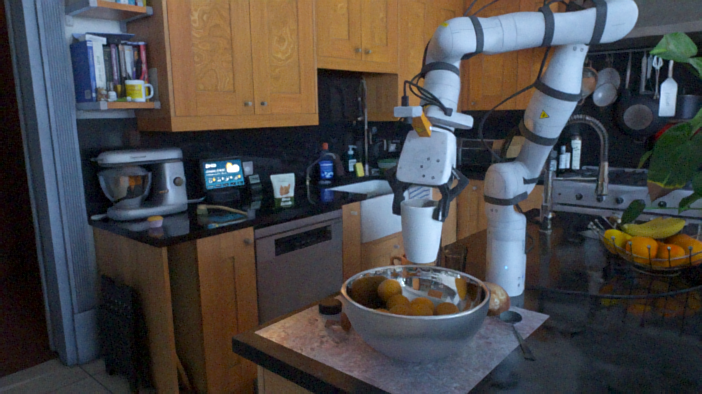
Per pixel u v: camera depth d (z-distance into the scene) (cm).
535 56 370.1
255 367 229.0
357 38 305.3
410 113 80.7
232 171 262.9
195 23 221.7
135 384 202.7
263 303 228.9
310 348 97.0
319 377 86.5
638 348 94.8
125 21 228.6
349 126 357.0
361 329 86.3
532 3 365.3
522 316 110.1
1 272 347.9
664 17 271.1
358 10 303.3
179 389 218.9
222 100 235.8
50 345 243.3
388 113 352.0
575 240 172.2
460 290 100.5
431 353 83.3
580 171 332.0
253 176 288.1
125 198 214.5
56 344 240.6
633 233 142.0
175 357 196.2
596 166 352.5
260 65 250.8
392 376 86.2
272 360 94.6
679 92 343.5
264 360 96.4
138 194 216.8
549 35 92.1
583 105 352.3
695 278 132.4
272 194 280.2
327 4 282.5
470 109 410.1
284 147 311.5
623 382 83.2
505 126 392.4
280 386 100.0
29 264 360.8
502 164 118.5
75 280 223.9
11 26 215.6
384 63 328.5
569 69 102.9
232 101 240.2
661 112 313.6
